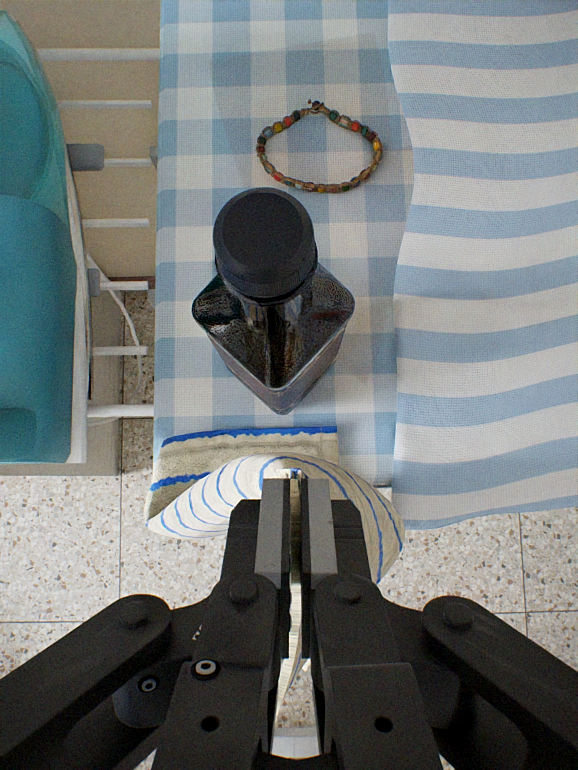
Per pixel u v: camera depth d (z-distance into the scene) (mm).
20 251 335
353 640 99
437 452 374
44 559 1226
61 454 348
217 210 403
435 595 1210
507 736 105
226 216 179
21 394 324
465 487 372
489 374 385
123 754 101
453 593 1211
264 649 98
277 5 426
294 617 149
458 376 384
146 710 104
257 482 184
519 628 1200
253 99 415
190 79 417
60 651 97
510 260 396
